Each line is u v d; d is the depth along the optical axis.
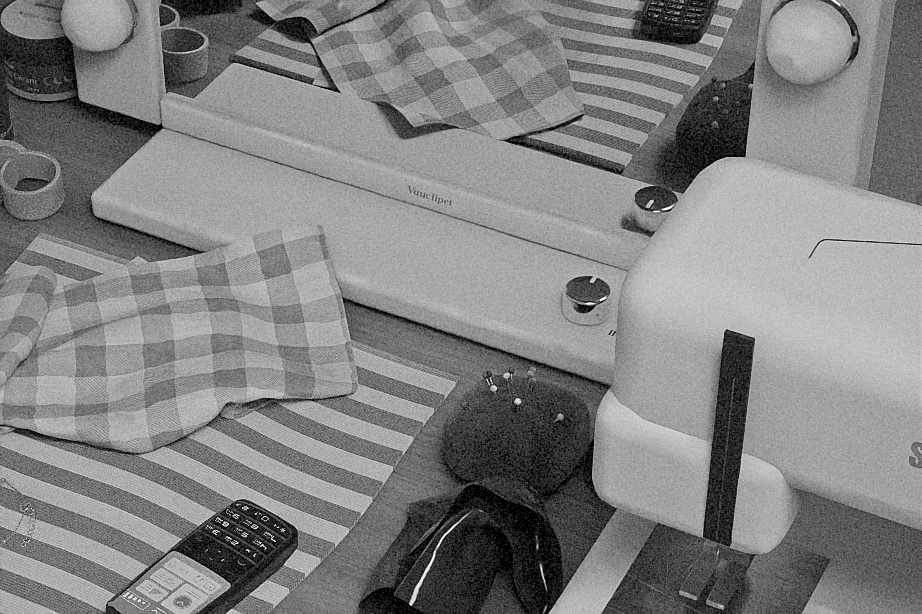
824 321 0.878
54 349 1.249
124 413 1.221
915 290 0.890
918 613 1.030
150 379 1.242
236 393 1.219
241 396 1.219
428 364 1.277
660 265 0.905
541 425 1.175
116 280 1.318
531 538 1.135
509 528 1.105
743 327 0.886
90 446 1.220
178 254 1.354
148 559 1.155
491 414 1.182
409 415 1.239
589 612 1.029
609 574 1.047
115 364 1.257
